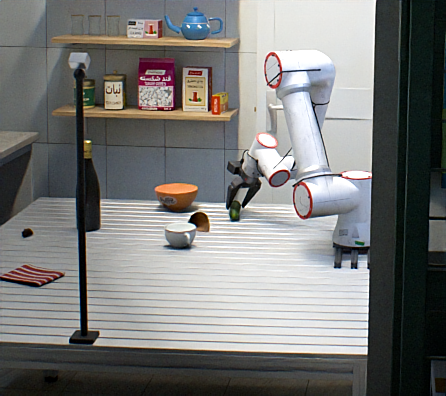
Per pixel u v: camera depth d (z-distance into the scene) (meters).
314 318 2.677
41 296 2.768
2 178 4.193
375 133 1.509
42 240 3.287
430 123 1.036
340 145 4.130
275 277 2.999
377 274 1.533
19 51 4.302
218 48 4.277
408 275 1.055
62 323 2.579
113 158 4.343
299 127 3.231
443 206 1.272
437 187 1.371
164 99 4.171
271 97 4.117
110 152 4.340
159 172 4.344
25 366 2.459
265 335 2.550
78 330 2.505
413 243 1.051
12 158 3.976
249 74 4.286
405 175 1.071
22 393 3.761
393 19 1.489
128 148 4.336
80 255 2.448
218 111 4.121
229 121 4.311
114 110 4.161
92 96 4.185
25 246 3.214
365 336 2.563
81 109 2.410
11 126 4.339
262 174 3.532
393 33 1.491
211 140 4.322
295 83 3.260
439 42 1.472
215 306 2.743
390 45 1.493
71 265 3.044
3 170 4.189
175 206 3.677
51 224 3.474
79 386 3.846
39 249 3.189
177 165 4.338
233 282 2.953
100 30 4.282
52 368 2.459
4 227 3.416
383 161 1.513
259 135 3.576
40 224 3.469
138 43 4.061
